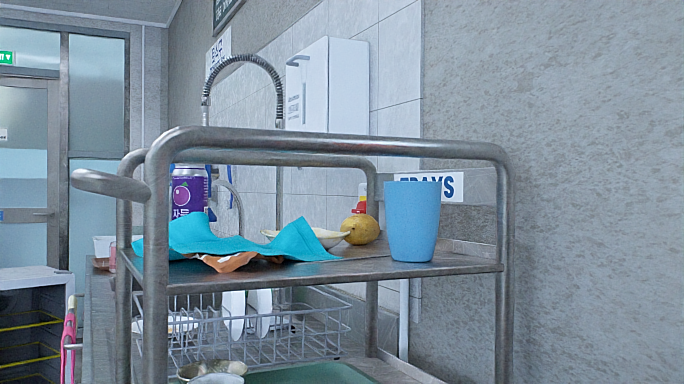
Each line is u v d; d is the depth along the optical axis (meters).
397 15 1.278
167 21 4.920
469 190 0.878
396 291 1.275
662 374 0.694
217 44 3.088
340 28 1.567
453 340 1.090
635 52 0.730
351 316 1.457
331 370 1.041
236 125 2.664
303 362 1.285
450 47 1.104
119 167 0.946
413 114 1.213
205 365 0.933
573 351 0.821
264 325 1.333
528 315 0.905
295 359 1.307
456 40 1.086
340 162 1.120
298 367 1.024
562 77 0.843
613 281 0.759
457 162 1.081
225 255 0.759
